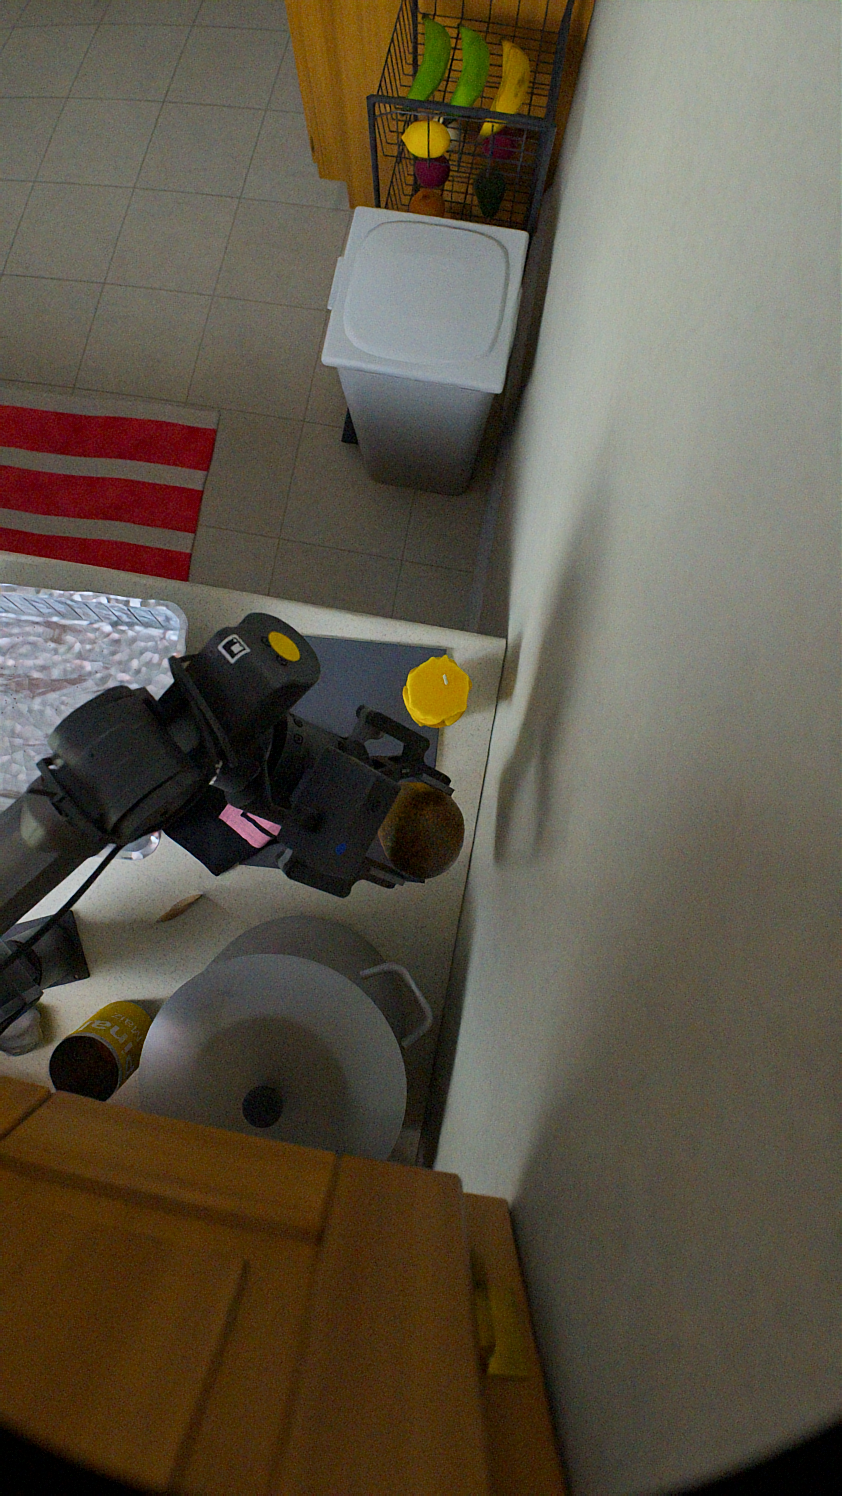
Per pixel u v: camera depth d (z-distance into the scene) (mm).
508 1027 423
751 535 202
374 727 535
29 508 1789
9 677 835
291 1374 190
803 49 199
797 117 202
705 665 220
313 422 1812
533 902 420
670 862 220
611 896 273
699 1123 165
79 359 1830
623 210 524
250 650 419
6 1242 209
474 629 1568
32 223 1868
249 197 1871
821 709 149
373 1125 613
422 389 1250
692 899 198
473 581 1762
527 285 1821
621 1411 160
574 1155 252
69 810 380
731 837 181
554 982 335
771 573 185
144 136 1892
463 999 659
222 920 813
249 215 1866
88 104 1904
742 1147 143
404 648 835
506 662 820
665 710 250
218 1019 617
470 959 663
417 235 1199
